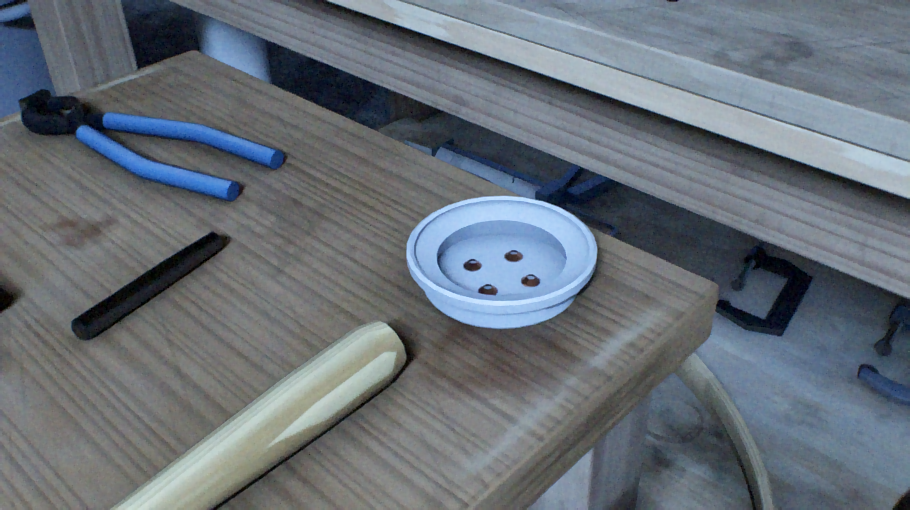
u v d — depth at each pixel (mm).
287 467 377
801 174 509
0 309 471
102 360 436
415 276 451
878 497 959
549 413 398
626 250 499
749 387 1100
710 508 953
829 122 428
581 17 519
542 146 645
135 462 382
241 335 448
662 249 1345
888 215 484
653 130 569
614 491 533
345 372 386
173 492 337
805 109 434
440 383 416
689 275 479
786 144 450
